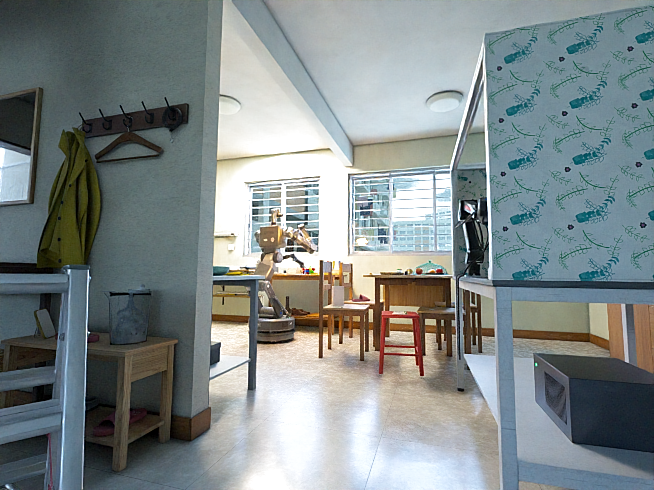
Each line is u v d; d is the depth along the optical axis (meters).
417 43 2.711
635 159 0.930
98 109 1.883
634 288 0.916
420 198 4.610
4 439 0.510
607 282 0.933
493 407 1.349
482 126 4.223
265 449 1.461
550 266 0.961
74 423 0.546
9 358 1.516
